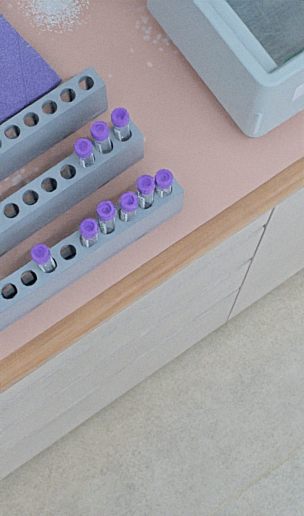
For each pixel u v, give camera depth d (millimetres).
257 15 812
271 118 811
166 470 1567
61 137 851
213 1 772
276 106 789
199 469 1568
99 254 794
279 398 1603
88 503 1551
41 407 1165
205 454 1575
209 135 862
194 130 863
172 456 1574
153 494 1556
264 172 852
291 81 754
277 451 1578
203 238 834
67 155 855
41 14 894
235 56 749
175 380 1609
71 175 827
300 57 745
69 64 880
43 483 1559
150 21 893
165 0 818
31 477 1562
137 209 784
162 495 1556
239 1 816
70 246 789
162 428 1587
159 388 1605
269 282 1511
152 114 867
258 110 785
